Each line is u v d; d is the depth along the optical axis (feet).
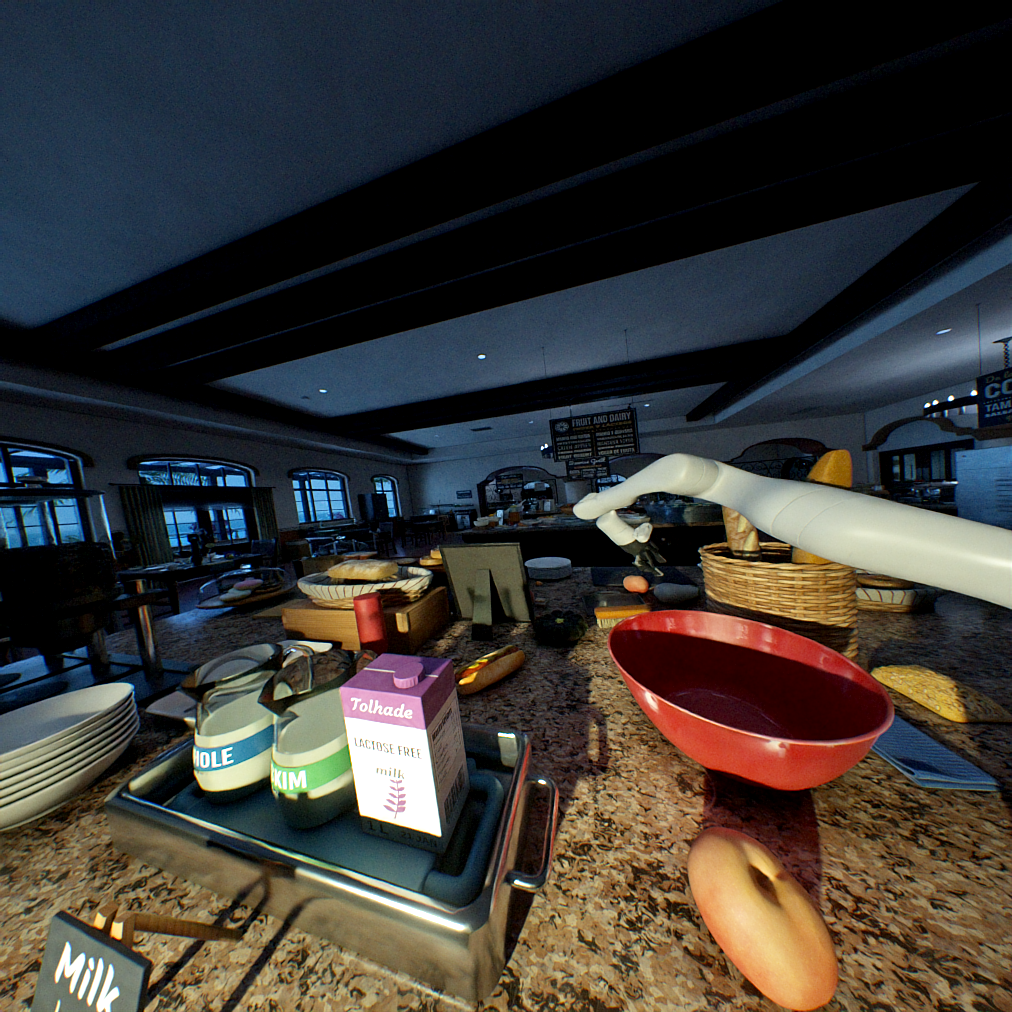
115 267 7.057
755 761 0.863
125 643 2.672
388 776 0.843
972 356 13.886
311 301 7.903
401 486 35.052
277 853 0.766
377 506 28.431
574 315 10.238
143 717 1.620
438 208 5.651
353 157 5.203
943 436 19.570
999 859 0.785
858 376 15.553
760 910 0.607
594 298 9.422
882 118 4.725
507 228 6.388
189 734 1.465
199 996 0.653
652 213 6.068
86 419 13.101
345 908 0.690
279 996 0.646
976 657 1.621
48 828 1.049
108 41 3.776
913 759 1.045
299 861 0.745
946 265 8.872
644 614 1.670
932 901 0.717
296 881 0.728
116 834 0.943
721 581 1.832
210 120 4.590
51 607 1.506
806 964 0.558
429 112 4.680
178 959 0.711
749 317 11.142
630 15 3.868
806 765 0.821
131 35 3.743
